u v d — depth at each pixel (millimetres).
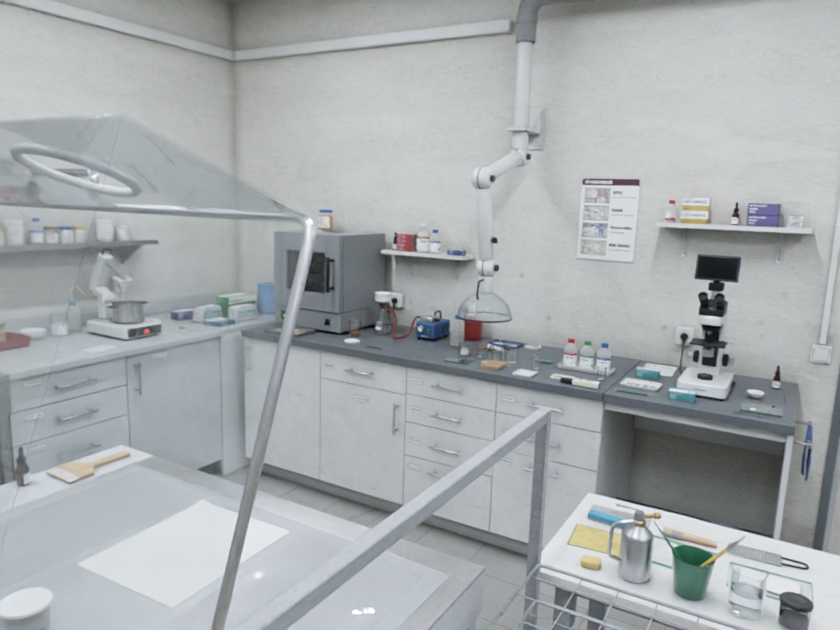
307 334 3797
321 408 3660
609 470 3092
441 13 3756
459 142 3809
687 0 3110
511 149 3654
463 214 3859
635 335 3447
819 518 3118
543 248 3638
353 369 3507
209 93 4455
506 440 1182
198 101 4385
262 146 4574
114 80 3853
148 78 4043
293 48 4272
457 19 3712
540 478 1381
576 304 3586
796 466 3145
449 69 3778
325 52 4199
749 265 3130
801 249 3012
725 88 3080
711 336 2912
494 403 3104
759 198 3070
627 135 3331
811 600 1429
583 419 2891
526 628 1448
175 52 4187
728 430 2611
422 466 3365
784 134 2984
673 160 3237
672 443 3426
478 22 3651
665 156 3253
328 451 3677
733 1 3015
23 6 3364
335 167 4282
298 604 697
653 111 3253
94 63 3737
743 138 3070
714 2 3054
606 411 2901
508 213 3715
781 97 2971
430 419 3300
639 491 3550
